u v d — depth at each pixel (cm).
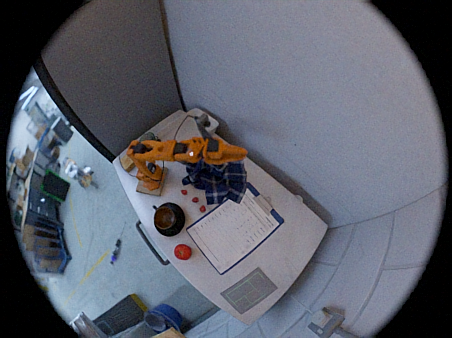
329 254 43.5
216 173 54.9
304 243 43.6
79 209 119.2
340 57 15.4
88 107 36.7
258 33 24.3
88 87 30.6
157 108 73.9
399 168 15.8
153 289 89.0
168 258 41.1
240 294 35.0
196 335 47.2
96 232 109.1
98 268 86.2
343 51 13.7
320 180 47.2
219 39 33.2
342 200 42.4
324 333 9.5
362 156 26.5
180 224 47.0
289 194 53.6
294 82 30.1
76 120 34.0
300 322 21.9
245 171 57.1
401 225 14.0
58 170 149.7
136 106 61.0
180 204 51.3
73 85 22.9
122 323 47.3
